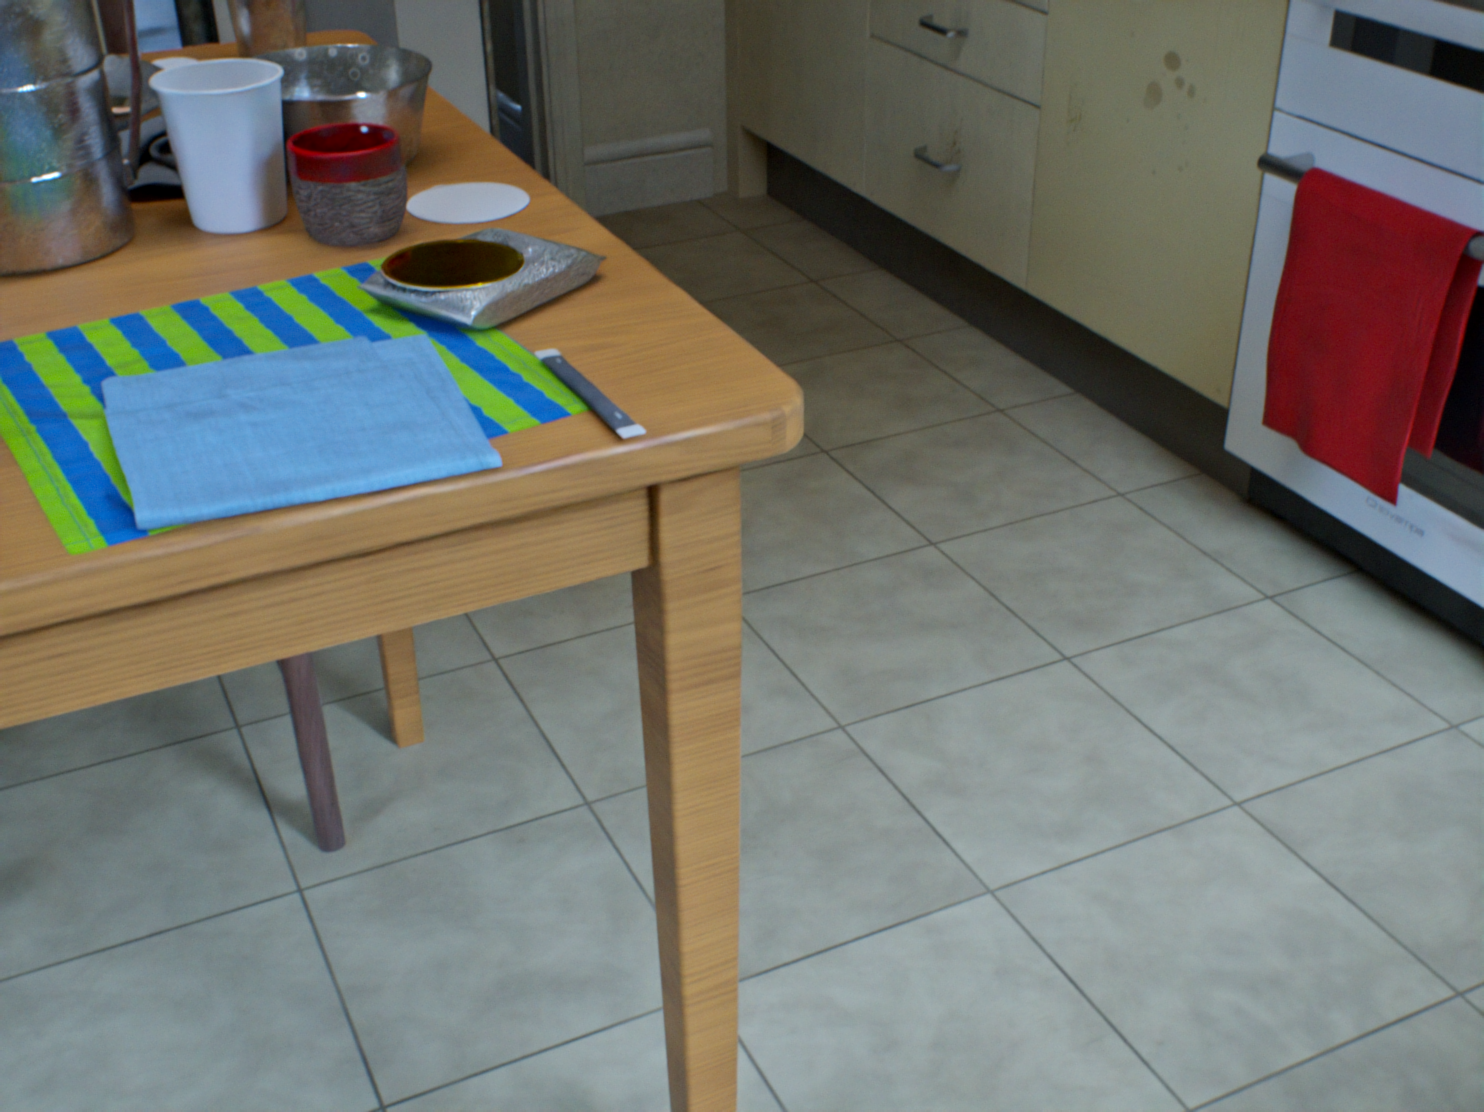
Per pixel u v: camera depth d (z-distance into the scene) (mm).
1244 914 1603
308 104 1097
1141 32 2183
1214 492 2324
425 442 797
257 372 872
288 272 1007
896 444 2463
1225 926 1589
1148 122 2212
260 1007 1516
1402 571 2042
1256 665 1961
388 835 1719
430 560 833
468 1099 1422
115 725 1889
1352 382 1874
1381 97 1837
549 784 1787
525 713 1898
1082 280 2424
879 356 2736
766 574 2152
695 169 3394
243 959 1568
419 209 1097
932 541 2219
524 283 933
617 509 868
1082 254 2410
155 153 1134
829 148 3026
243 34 1384
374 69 1218
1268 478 2224
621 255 1024
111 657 783
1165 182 2208
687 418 828
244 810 1757
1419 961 1546
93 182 1010
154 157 1132
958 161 2649
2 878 1670
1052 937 1579
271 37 1382
